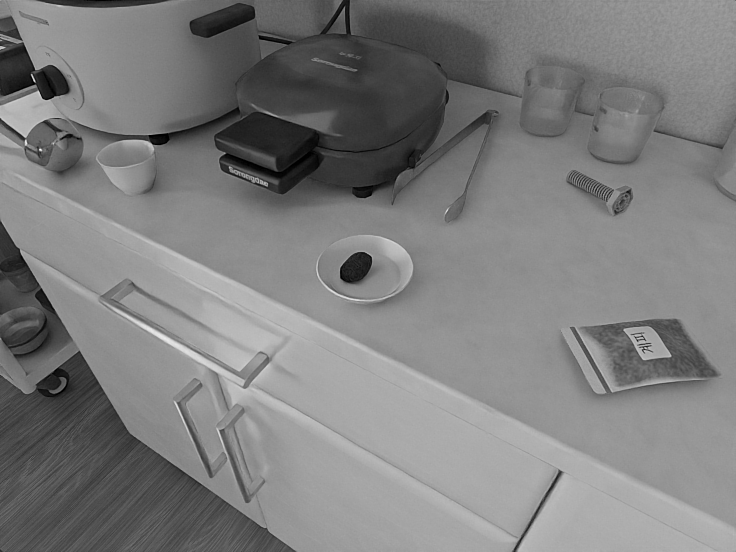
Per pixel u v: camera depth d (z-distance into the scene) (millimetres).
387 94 496
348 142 488
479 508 477
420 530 582
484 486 448
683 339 389
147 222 503
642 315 425
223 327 538
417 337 404
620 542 390
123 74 543
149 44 531
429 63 556
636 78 636
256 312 454
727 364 390
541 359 390
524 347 399
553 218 518
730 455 337
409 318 418
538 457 360
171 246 478
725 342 405
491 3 674
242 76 550
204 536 1098
